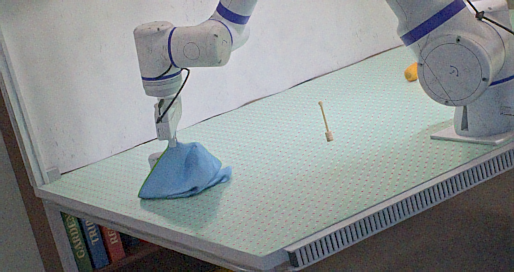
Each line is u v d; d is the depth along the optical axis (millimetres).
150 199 2778
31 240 3937
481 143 2509
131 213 2696
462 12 2345
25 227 3923
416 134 2732
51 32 3275
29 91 3271
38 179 3227
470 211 4704
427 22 2328
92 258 3776
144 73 2690
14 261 3908
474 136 2549
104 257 3793
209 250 2347
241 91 3645
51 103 3299
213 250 2330
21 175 3807
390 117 2966
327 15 3789
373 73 3594
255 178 2717
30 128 3205
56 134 3315
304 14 3753
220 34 2611
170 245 2547
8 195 3882
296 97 3536
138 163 3200
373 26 3909
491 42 2374
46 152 3313
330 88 3537
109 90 3380
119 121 3406
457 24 2330
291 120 3235
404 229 4696
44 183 3240
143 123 3461
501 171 2422
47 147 3313
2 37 3145
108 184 3045
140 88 3447
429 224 4677
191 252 2459
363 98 3274
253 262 2188
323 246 2189
